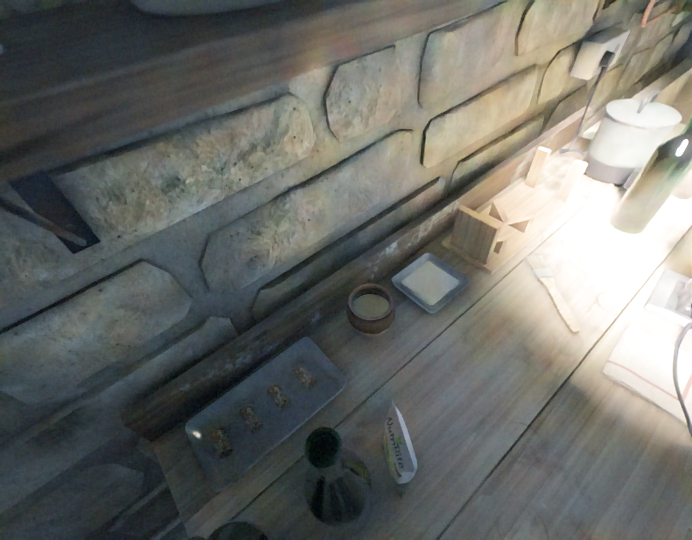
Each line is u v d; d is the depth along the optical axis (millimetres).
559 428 550
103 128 155
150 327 509
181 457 564
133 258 450
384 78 536
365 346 676
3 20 249
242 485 531
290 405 607
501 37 668
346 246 716
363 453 548
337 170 585
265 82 191
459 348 658
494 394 594
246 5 206
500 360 635
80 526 659
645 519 466
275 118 459
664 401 558
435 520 483
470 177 912
